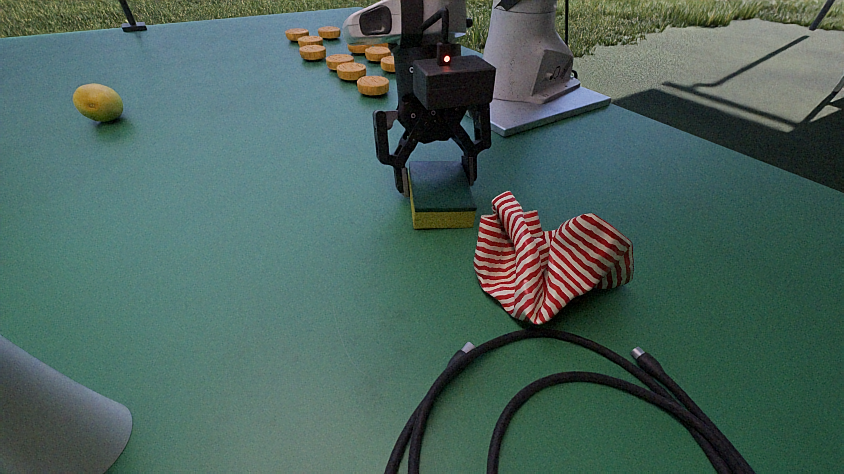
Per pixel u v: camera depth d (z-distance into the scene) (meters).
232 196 0.455
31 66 0.814
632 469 0.236
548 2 0.591
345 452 0.240
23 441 0.189
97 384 0.271
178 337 0.303
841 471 0.238
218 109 0.656
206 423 0.252
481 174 0.506
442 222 0.408
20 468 0.196
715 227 0.428
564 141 0.588
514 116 0.624
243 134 0.584
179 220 0.418
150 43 0.975
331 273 0.360
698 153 0.566
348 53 0.941
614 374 0.286
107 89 0.582
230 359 0.289
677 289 0.354
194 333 0.306
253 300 0.333
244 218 0.423
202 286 0.344
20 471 0.197
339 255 0.380
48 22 4.077
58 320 0.313
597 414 0.262
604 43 4.017
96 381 0.273
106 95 0.575
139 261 0.367
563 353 0.299
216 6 4.945
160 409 0.259
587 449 0.245
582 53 3.579
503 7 0.607
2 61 0.836
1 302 0.326
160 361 0.286
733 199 0.472
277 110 0.658
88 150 0.535
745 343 0.309
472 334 0.311
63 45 0.944
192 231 0.404
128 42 0.978
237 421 0.254
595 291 0.350
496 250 0.337
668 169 0.527
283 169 0.506
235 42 1.000
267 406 0.262
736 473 0.229
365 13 0.340
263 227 0.411
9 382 0.178
